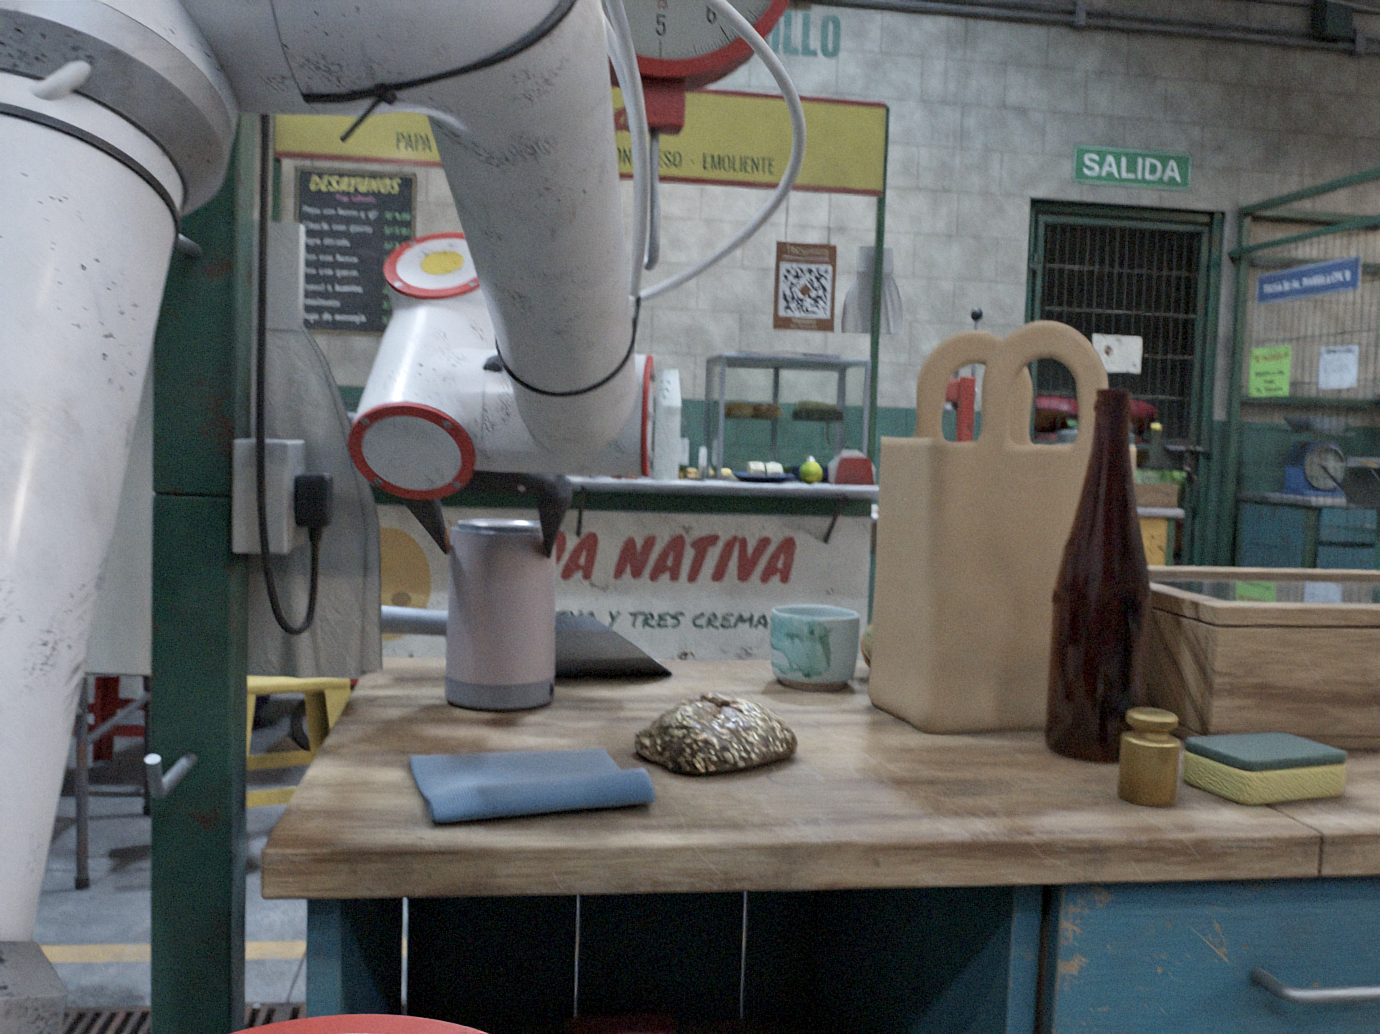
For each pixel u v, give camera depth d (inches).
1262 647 38.52
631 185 214.14
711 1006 50.41
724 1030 49.52
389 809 29.95
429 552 149.48
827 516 156.42
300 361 39.56
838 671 45.55
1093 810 31.89
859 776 34.36
